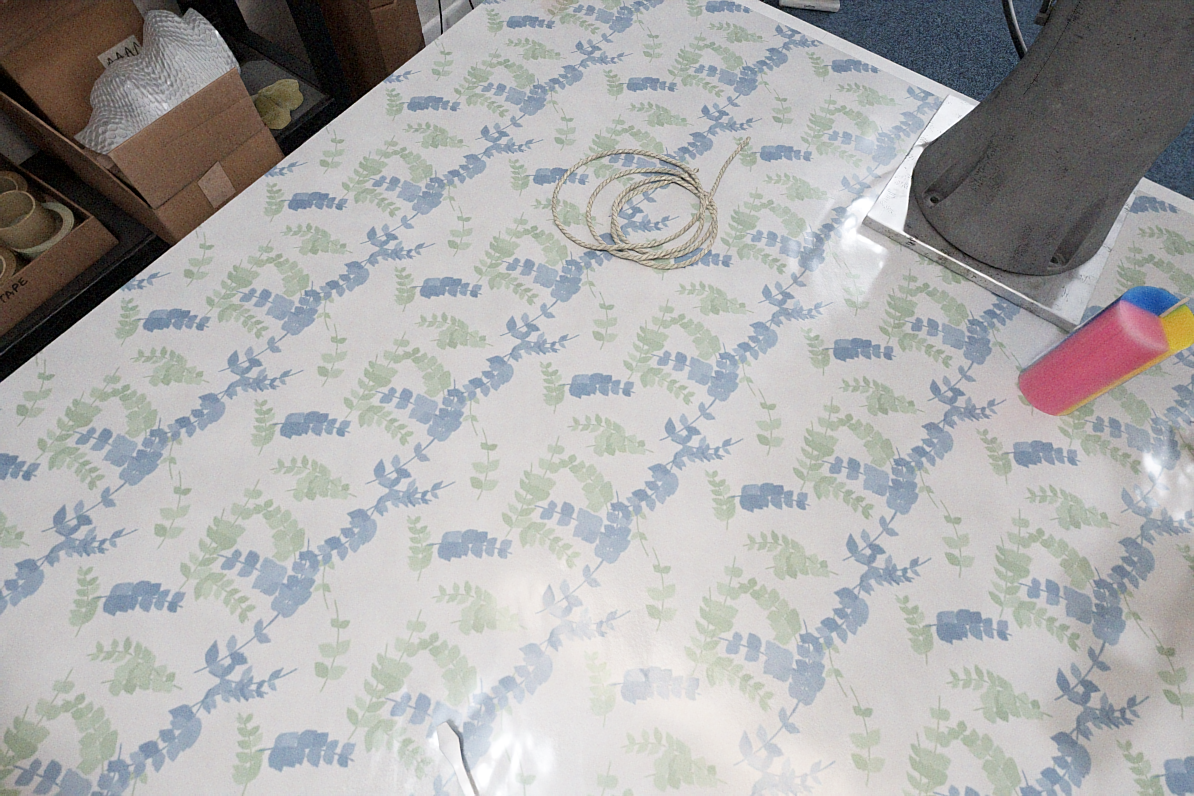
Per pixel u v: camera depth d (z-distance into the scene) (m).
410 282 0.756
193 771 0.541
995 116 0.711
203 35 1.041
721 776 0.554
